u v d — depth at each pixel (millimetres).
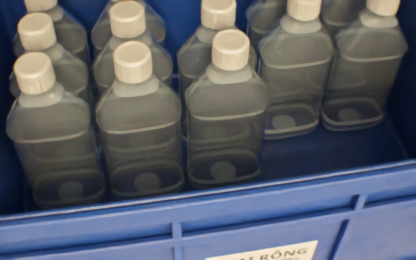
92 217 388
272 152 698
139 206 393
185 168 681
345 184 411
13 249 418
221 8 548
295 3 564
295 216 445
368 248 527
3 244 410
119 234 425
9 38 673
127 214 391
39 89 501
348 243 509
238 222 441
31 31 525
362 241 512
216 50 515
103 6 671
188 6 694
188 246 458
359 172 417
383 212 458
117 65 503
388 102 735
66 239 418
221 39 519
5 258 416
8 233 384
